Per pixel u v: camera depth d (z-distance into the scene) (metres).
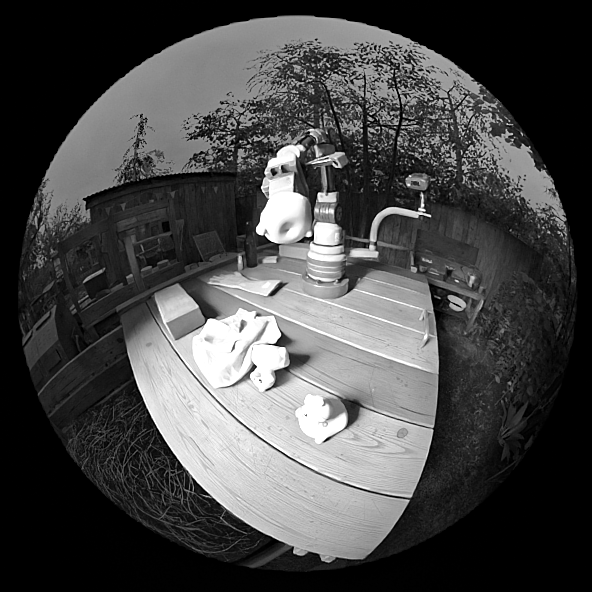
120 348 0.490
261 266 0.870
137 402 0.415
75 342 0.423
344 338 0.417
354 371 0.326
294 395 0.283
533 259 0.770
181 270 1.087
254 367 0.339
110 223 0.532
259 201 3.391
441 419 0.779
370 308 0.532
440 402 0.917
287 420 0.238
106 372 0.404
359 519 0.067
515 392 0.486
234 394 0.277
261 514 0.085
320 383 0.305
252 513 0.084
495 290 1.577
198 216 3.249
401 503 0.072
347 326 0.457
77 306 0.413
